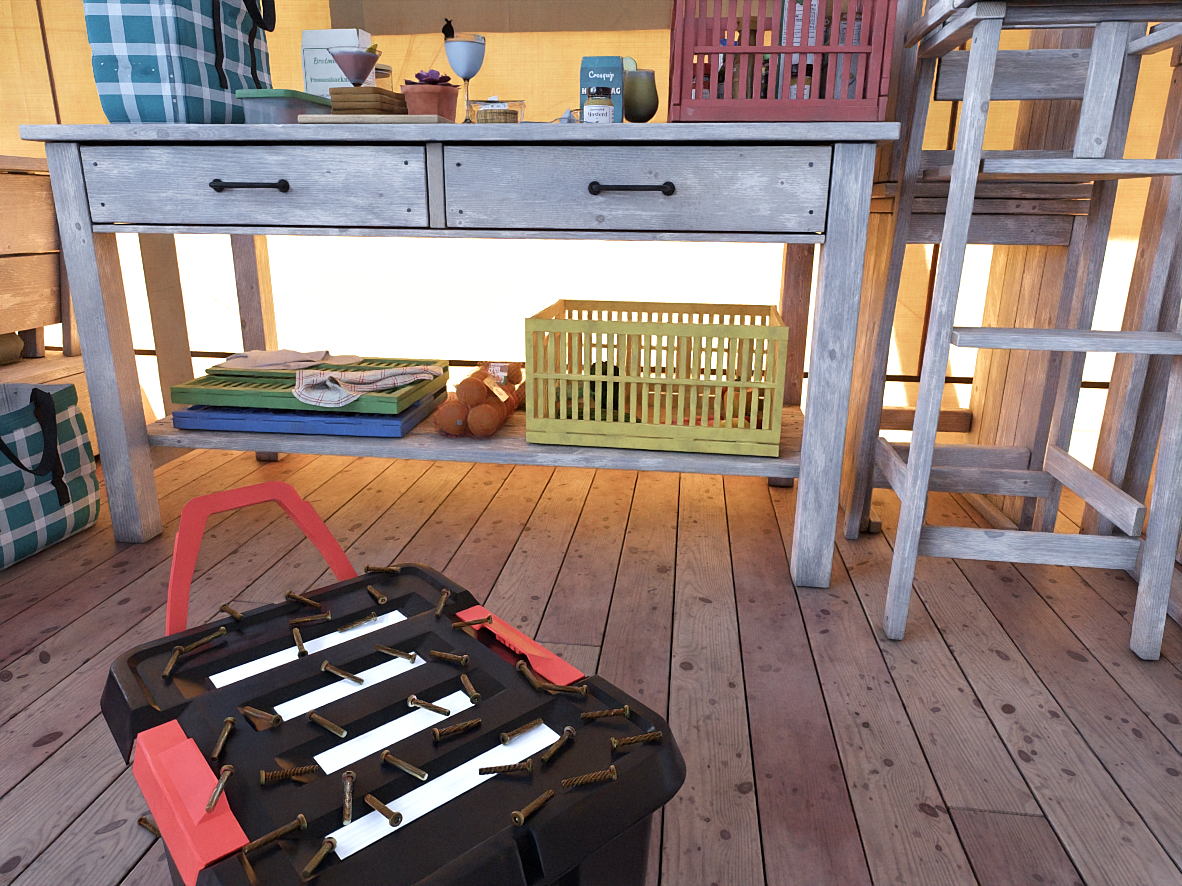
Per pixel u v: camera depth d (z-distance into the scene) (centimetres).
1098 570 164.6
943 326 124.1
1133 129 189.8
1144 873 89.5
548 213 141.7
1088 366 206.7
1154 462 180.6
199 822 57.0
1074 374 159.7
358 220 146.4
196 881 53.4
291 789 59.7
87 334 160.1
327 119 141.5
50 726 112.7
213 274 229.6
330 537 95.4
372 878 51.9
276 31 208.2
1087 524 176.3
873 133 129.5
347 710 69.1
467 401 173.1
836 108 132.8
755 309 186.8
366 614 86.1
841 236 136.6
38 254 208.3
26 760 105.8
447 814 57.4
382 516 189.3
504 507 195.8
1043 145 173.1
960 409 209.1
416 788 61.2
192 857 54.7
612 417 164.8
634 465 160.9
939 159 159.0
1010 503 183.9
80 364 215.1
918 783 103.3
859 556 170.3
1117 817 97.8
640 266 214.1
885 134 129.4
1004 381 189.5
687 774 104.4
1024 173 119.5
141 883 87.0
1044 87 143.7
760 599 151.1
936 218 162.0
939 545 136.8
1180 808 99.3
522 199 141.6
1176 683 125.6
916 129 149.0
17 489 160.3
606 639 136.7
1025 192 158.1
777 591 154.3
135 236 229.4
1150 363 165.4
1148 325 157.7
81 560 164.8
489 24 199.8
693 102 134.7
